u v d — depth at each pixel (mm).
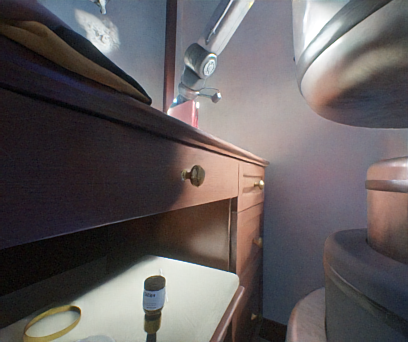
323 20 211
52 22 147
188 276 479
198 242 610
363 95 220
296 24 269
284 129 929
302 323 274
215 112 1086
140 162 241
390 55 171
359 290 192
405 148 751
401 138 757
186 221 632
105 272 784
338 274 221
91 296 396
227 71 1068
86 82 165
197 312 357
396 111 260
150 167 256
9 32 125
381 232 225
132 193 231
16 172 143
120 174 216
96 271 752
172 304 376
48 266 609
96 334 307
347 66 199
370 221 249
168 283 446
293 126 913
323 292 351
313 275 851
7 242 140
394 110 257
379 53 175
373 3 165
